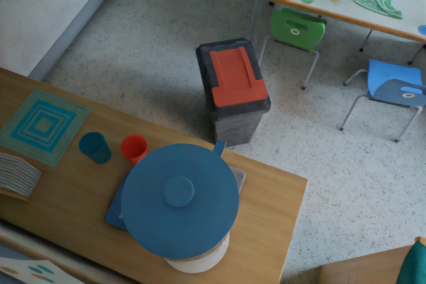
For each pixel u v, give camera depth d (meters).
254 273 0.797
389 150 1.772
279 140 1.800
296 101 1.911
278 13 1.534
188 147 0.523
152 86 1.960
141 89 1.950
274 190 0.889
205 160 0.509
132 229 0.467
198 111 1.882
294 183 0.898
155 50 2.082
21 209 0.867
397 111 1.881
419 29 1.491
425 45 2.066
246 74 1.379
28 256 0.407
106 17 2.209
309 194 1.665
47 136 0.961
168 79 1.982
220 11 2.232
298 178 0.904
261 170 0.914
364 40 2.116
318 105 1.899
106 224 0.849
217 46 1.507
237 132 1.597
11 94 1.028
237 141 1.725
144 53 2.071
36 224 0.850
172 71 2.009
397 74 1.646
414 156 1.757
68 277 0.359
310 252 1.541
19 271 0.281
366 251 1.543
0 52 1.647
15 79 1.053
